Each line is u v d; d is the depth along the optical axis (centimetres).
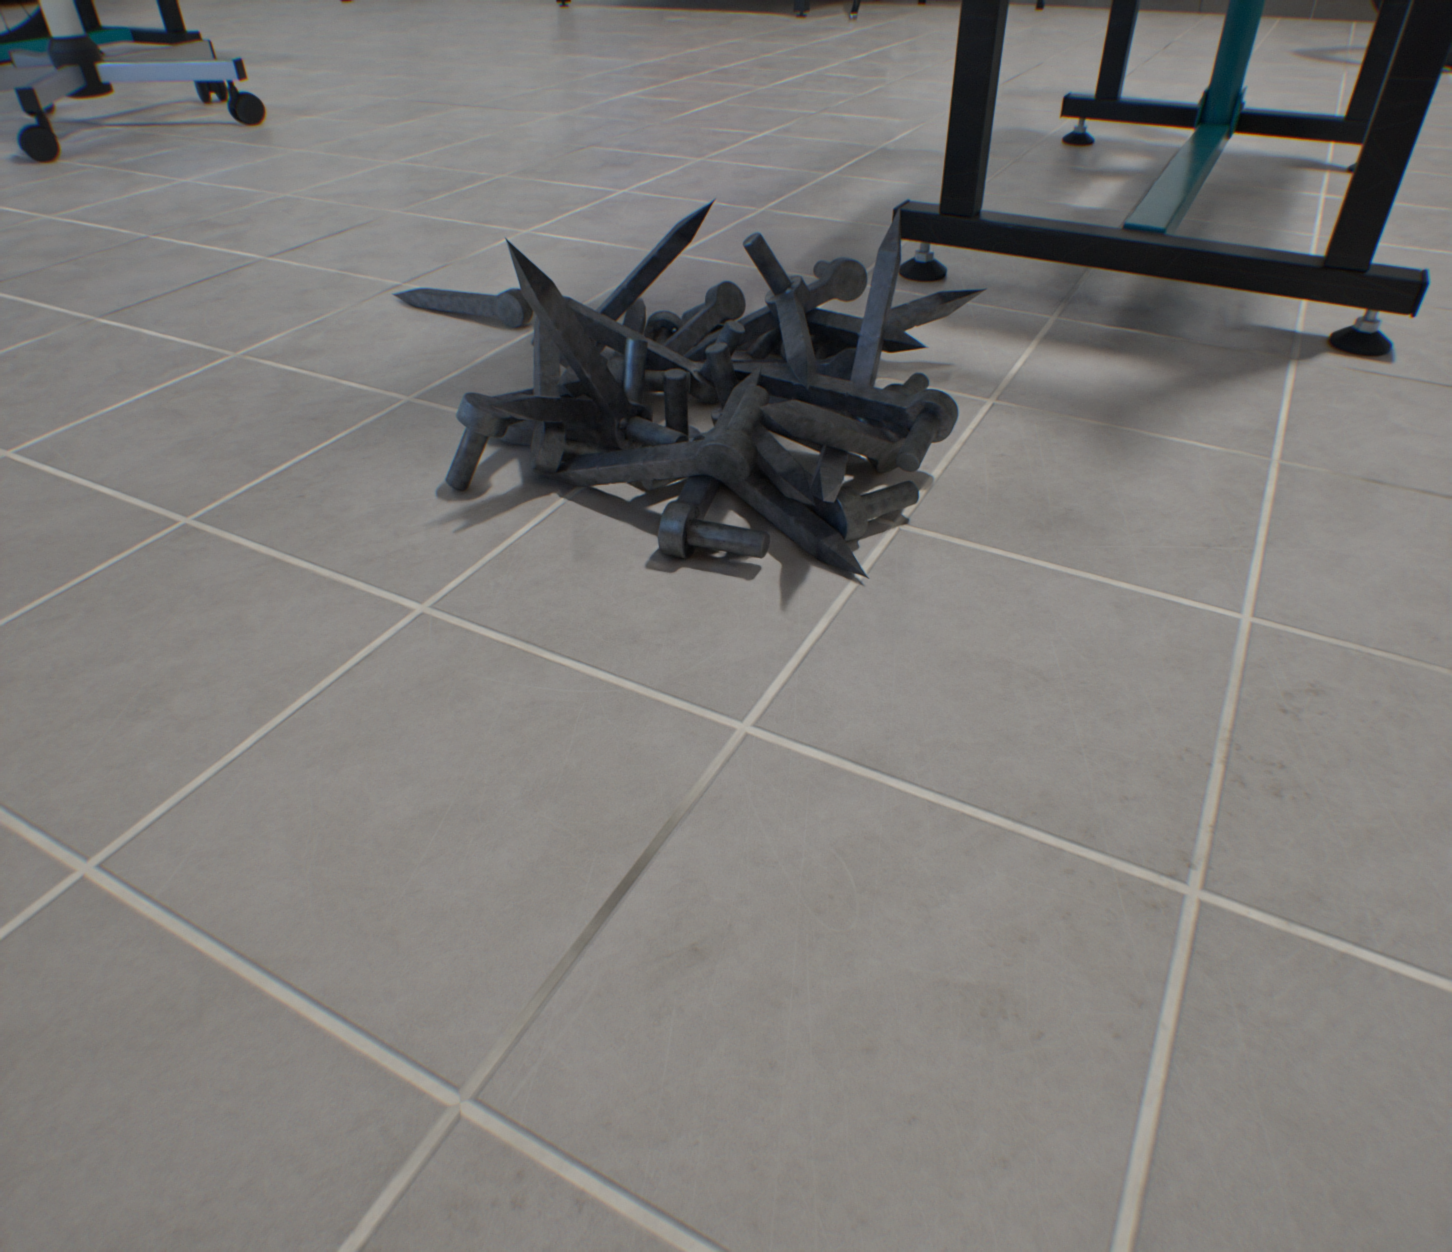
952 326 89.6
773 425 66.3
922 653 52.0
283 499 65.5
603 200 126.3
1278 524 62.0
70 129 172.2
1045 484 66.3
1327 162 142.5
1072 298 95.6
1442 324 90.0
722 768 45.4
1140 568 58.2
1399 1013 35.2
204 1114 32.6
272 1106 32.9
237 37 280.8
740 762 45.7
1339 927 38.2
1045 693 49.4
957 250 108.1
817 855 41.3
